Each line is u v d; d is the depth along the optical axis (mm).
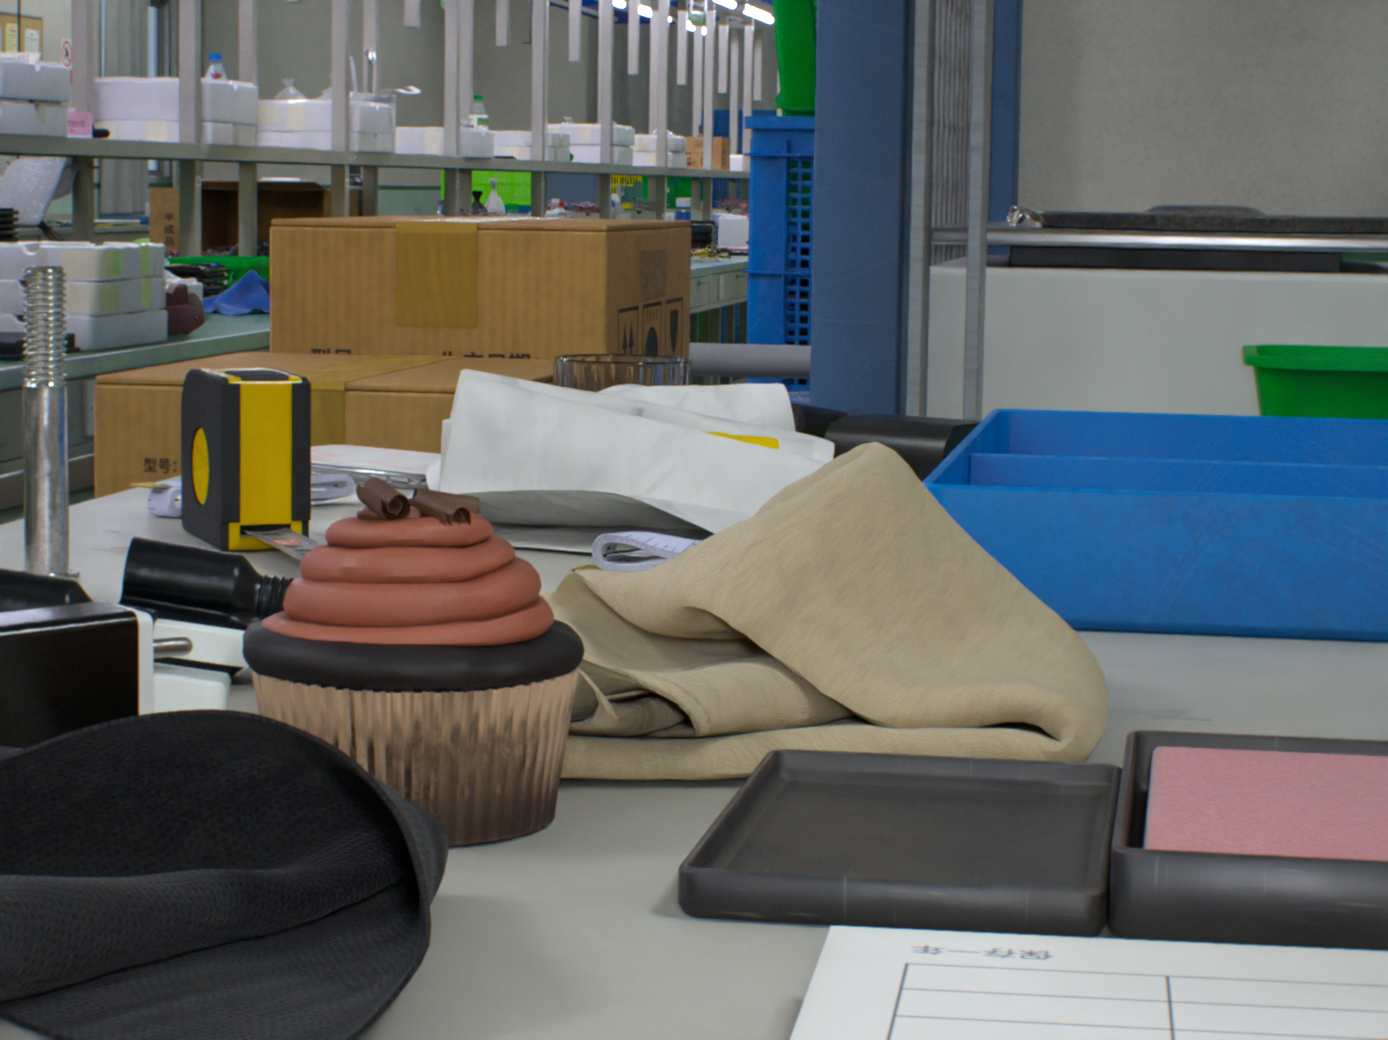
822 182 1268
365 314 1692
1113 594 817
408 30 25574
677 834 555
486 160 9375
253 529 975
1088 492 815
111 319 4707
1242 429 1099
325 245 1691
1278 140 2013
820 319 1275
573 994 444
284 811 493
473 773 537
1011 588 682
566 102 26652
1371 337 1285
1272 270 1328
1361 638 808
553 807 560
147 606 706
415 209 26015
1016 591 681
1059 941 432
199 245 6737
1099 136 2033
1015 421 1113
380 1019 429
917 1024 388
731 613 628
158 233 8833
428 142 9105
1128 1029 387
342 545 550
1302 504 805
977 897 481
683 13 13682
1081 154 2036
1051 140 2039
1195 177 2025
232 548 965
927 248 1245
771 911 487
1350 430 1092
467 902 500
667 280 1855
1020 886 480
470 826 540
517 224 1672
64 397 841
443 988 446
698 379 13856
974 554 687
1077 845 537
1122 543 815
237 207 9141
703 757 598
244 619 712
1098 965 419
